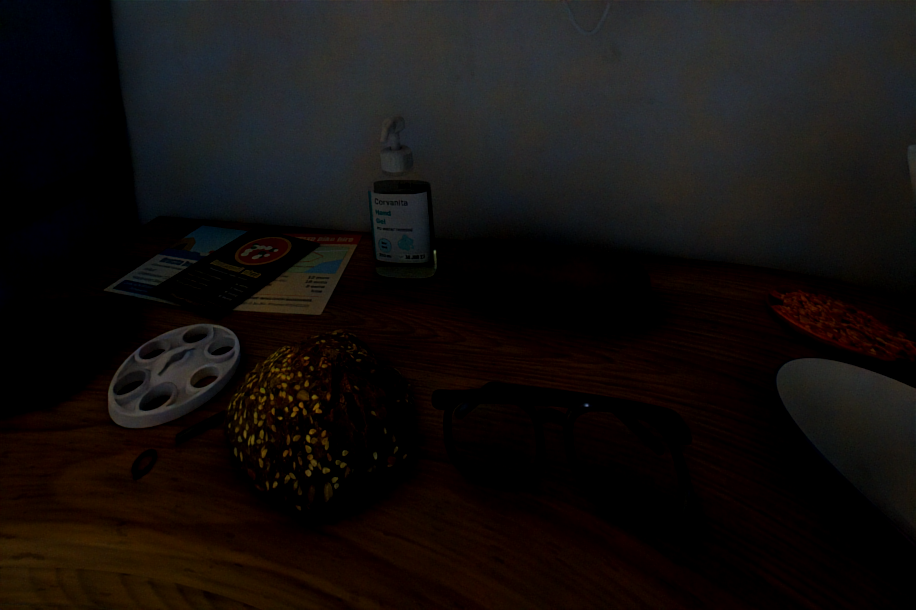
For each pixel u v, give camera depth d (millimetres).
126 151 733
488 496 306
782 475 326
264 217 673
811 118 478
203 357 419
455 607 272
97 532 326
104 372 428
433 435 342
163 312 495
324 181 641
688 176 514
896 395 355
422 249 506
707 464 325
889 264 477
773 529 306
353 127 621
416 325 447
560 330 426
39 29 616
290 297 500
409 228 505
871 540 313
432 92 586
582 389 368
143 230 669
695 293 458
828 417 342
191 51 682
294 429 317
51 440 382
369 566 285
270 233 627
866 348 400
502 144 568
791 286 455
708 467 323
